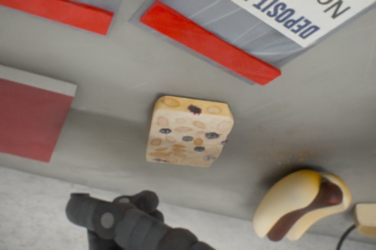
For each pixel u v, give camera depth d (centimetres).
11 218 40.1
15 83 27.3
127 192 46.9
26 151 35.9
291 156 37.9
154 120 30.2
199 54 25.7
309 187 35.4
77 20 22.5
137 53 26.1
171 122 30.3
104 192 46.8
